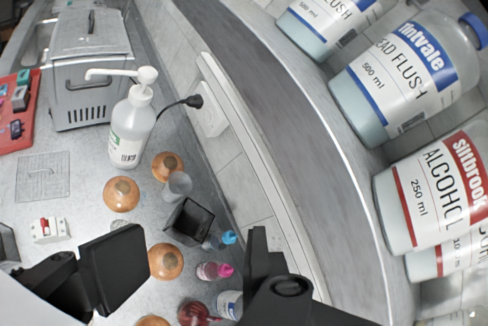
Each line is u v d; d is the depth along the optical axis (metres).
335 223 0.083
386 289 0.064
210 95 0.403
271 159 0.359
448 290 0.127
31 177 0.321
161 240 0.447
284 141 0.095
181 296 0.420
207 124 0.433
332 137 0.075
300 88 0.079
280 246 0.401
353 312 0.080
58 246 0.318
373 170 0.118
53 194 0.344
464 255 0.059
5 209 0.264
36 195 0.318
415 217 0.066
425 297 0.163
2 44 0.610
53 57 0.210
